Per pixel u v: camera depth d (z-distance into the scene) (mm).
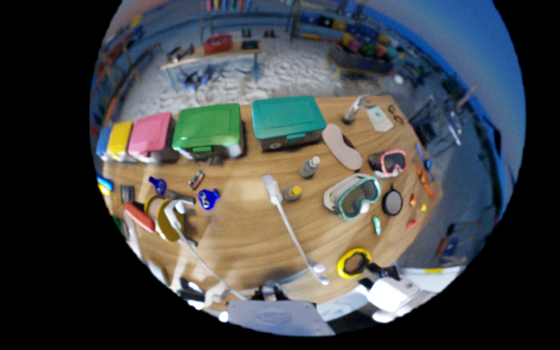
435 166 1496
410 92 2849
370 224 295
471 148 2839
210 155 314
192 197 219
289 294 117
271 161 361
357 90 2047
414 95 2841
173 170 240
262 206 279
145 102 888
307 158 394
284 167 360
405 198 365
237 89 1446
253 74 1673
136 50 1381
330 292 131
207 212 219
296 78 1826
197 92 1261
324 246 240
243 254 180
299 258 208
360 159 425
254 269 158
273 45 2341
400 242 248
